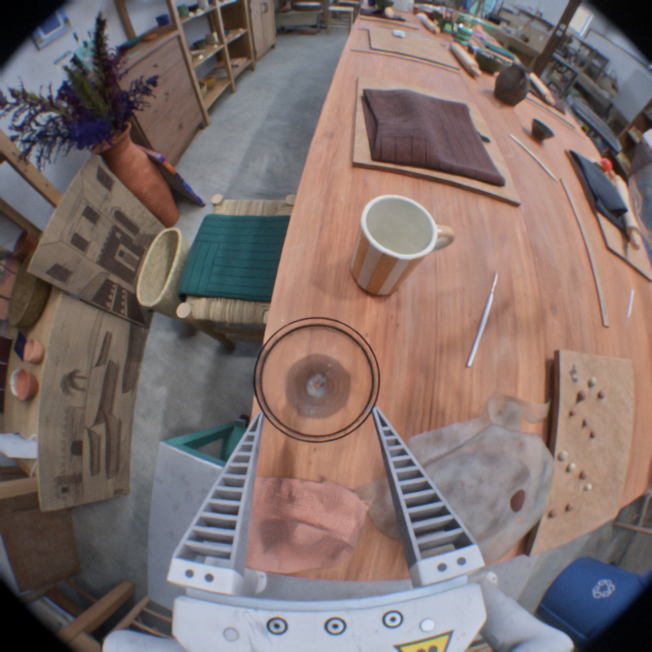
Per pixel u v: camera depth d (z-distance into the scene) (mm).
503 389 305
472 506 200
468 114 431
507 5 1496
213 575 70
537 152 471
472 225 373
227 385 1022
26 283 569
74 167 795
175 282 748
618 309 356
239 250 695
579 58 1909
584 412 269
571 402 273
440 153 378
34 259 449
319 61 1843
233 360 1050
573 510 225
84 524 746
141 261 960
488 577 325
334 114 438
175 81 924
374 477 273
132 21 542
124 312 897
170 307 769
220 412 991
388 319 324
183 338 1063
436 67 579
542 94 580
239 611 54
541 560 775
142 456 909
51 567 438
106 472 744
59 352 594
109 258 777
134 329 968
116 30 499
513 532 246
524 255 365
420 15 945
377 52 572
